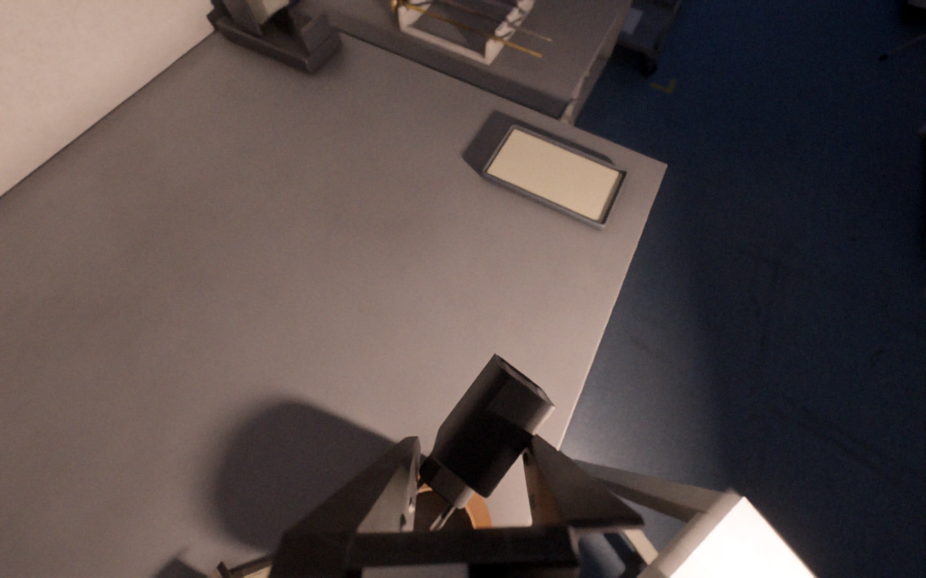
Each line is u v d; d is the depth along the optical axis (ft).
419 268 1.536
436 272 1.532
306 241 1.566
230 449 1.242
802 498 3.731
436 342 1.414
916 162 5.617
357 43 2.077
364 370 1.362
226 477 1.209
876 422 4.057
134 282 1.464
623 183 1.706
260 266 1.512
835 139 5.744
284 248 1.549
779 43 6.641
